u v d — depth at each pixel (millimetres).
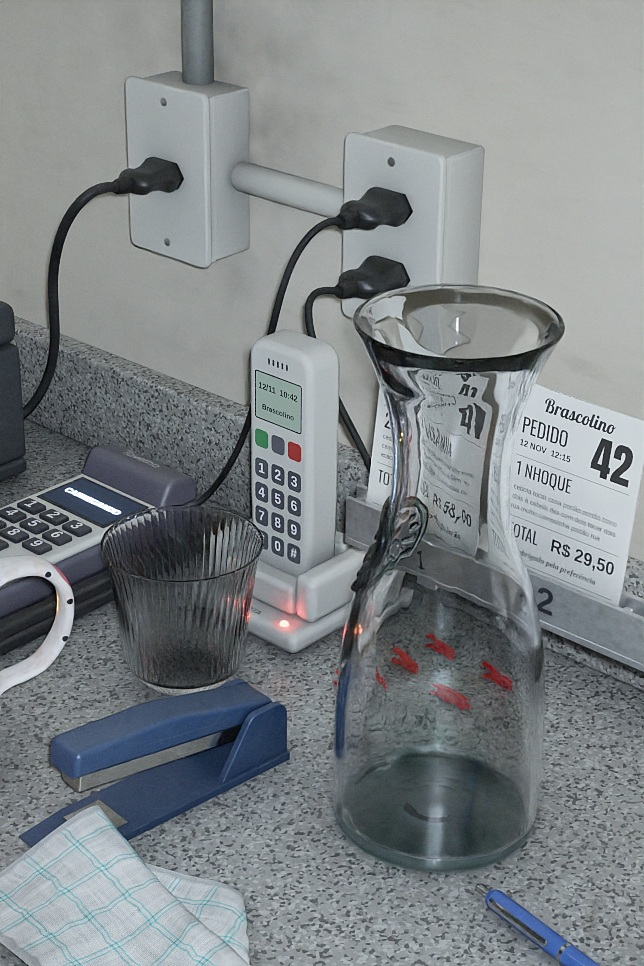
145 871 853
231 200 1212
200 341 1310
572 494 886
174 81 1204
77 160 1337
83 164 1334
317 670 1032
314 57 1146
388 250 1096
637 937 831
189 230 1211
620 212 1028
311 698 1006
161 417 1224
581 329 1074
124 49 1263
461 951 821
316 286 1212
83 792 925
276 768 946
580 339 1077
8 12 1335
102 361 1254
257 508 1064
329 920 839
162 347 1341
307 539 1046
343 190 1147
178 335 1324
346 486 1123
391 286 1086
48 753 955
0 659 1038
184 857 879
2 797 920
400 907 848
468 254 1097
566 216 1055
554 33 1019
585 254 1054
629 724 987
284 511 1050
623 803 923
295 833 897
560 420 881
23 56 1340
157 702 907
